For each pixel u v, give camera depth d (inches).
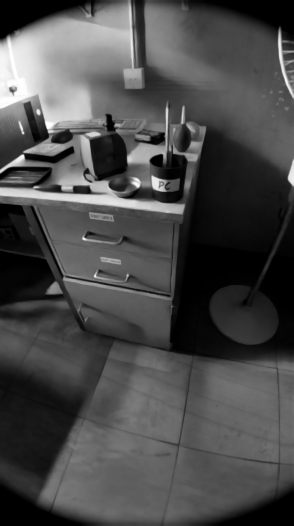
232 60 30.87
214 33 28.81
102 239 27.24
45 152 29.02
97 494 29.08
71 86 38.65
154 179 20.17
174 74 34.17
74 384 40.56
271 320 47.19
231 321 47.18
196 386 39.98
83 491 29.29
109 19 29.93
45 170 26.63
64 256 31.39
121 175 25.58
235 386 39.65
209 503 27.90
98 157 23.22
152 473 31.14
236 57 30.44
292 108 33.22
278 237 33.98
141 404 38.17
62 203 22.62
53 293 54.93
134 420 36.45
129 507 27.90
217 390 39.35
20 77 38.79
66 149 29.64
